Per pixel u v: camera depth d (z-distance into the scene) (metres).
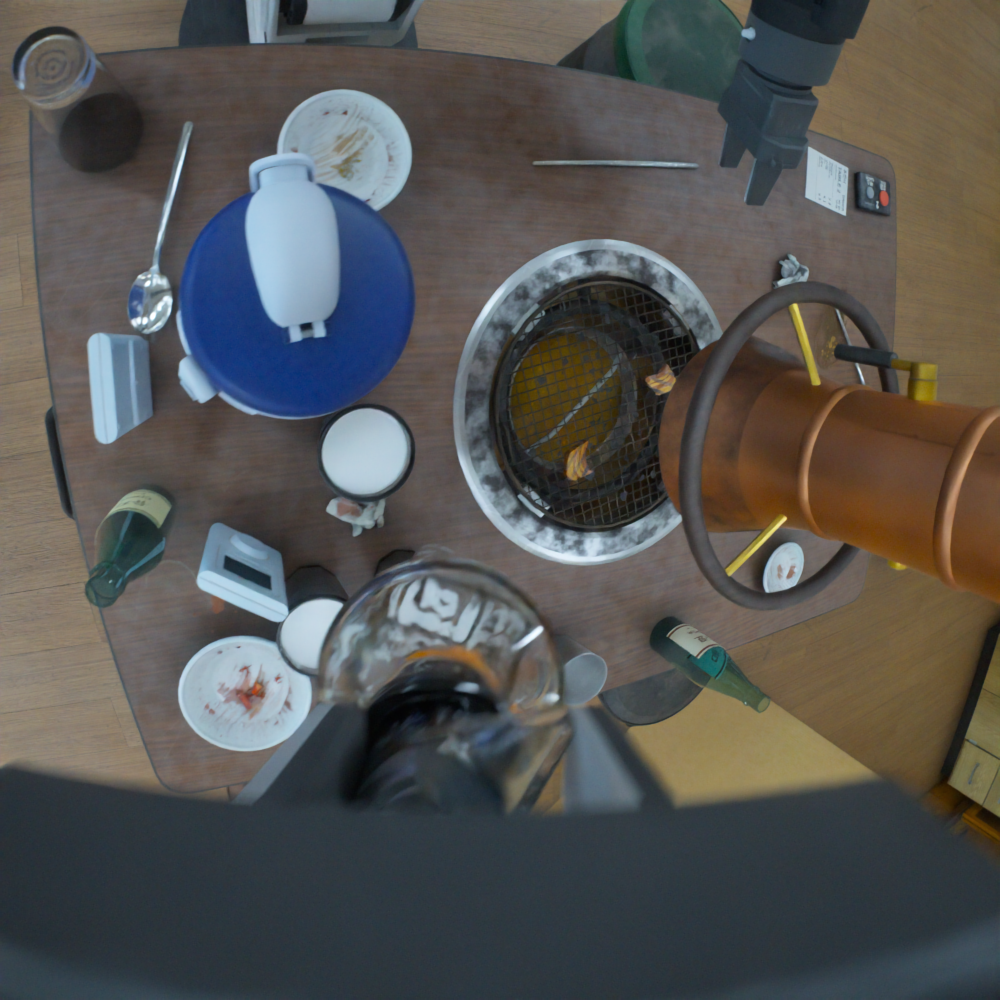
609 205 0.623
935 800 3.293
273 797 0.067
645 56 0.852
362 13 0.539
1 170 0.853
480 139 0.550
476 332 0.605
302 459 0.574
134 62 0.406
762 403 0.409
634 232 0.644
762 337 0.757
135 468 0.512
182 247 0.476
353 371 0.318
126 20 0.857
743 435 0.416
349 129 0.492
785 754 1.462
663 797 0.069
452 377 0.611
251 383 0.298
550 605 0.735
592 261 0.631
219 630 0.585
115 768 1.261
